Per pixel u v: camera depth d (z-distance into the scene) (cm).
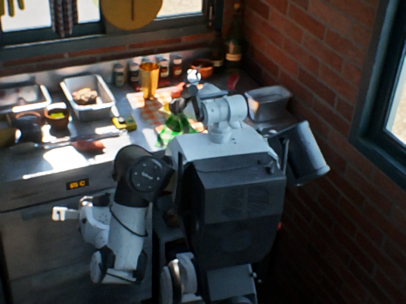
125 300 244.8
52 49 226.7
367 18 182.9
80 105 226.2
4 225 199.0
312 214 235.9
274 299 268.4
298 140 151.9
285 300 268.2
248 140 150.5
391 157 190.1
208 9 246.1
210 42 255.7
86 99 225.7
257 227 142.1
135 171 135.8
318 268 239.8
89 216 167.9
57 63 230.8
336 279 228.7
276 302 266.9
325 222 227.7
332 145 213.9
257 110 218.8
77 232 214.2
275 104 220.1
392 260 195.1
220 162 140.5
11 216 198.2
